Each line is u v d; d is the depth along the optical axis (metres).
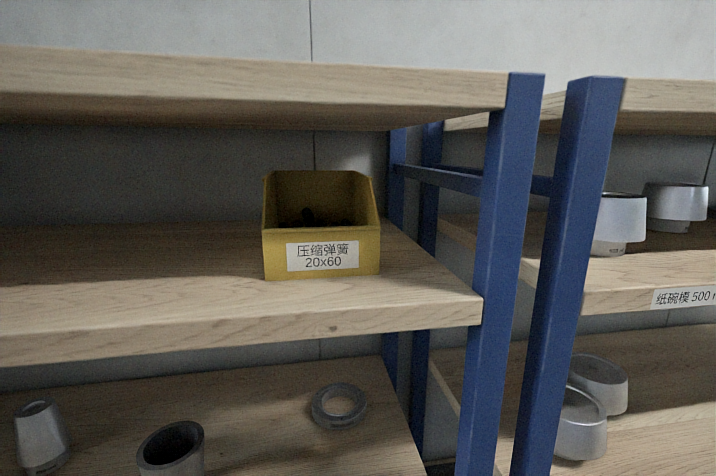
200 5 0.699
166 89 0.287
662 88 0.367
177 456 0.582
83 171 0.738
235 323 0.351
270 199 0.523
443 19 0.786
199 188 0.787
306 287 0.422
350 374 0.886
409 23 0.775
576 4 0.830
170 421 0.733
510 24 0.815
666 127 0.627
